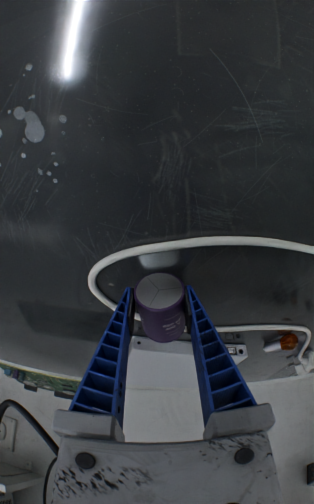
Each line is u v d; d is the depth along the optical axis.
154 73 0.081
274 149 0.108
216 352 0.125
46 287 0.192
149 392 0.434
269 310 0.219
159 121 0.100
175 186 0.127
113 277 0.182
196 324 0.133
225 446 0.055
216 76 0.081
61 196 0.130
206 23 0.058
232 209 0.138
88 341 0.266
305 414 0.404
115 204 0.136
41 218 0.141
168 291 0.163
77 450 0.052
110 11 0.052
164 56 0.074
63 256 0.166
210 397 0.089
